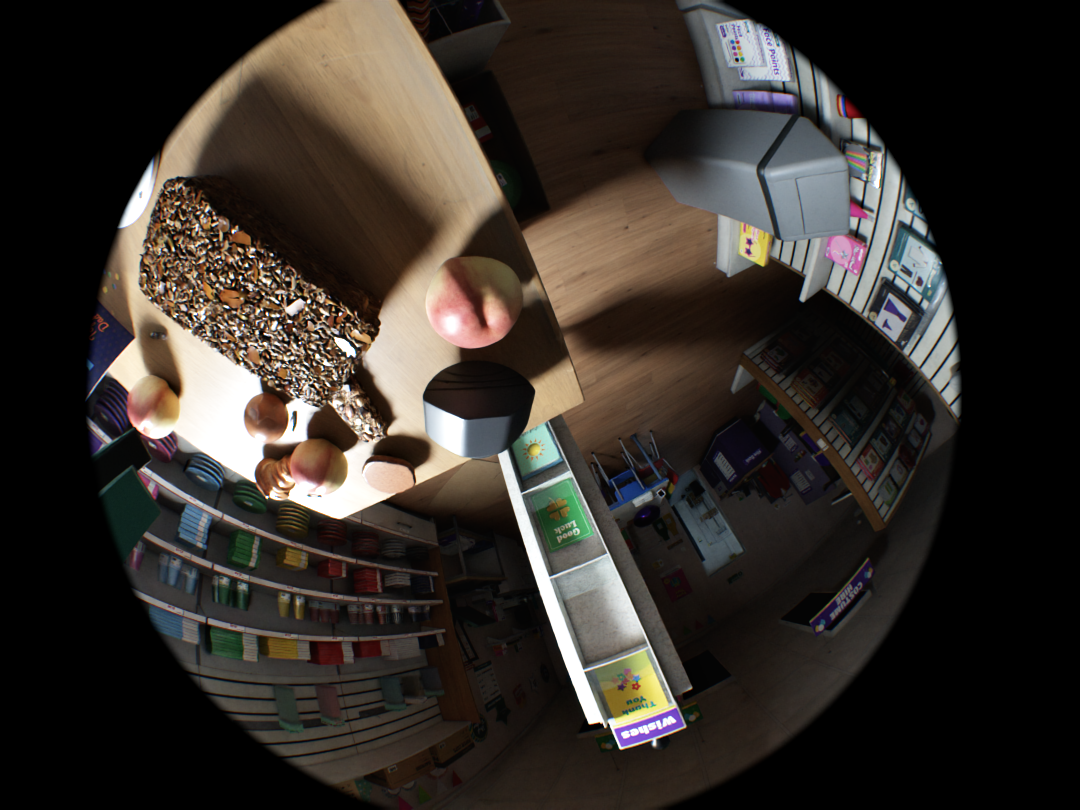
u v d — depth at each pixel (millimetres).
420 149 148
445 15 212
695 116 612
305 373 187
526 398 280
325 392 206
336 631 1141
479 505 2667
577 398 417
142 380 109
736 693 977
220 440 244
